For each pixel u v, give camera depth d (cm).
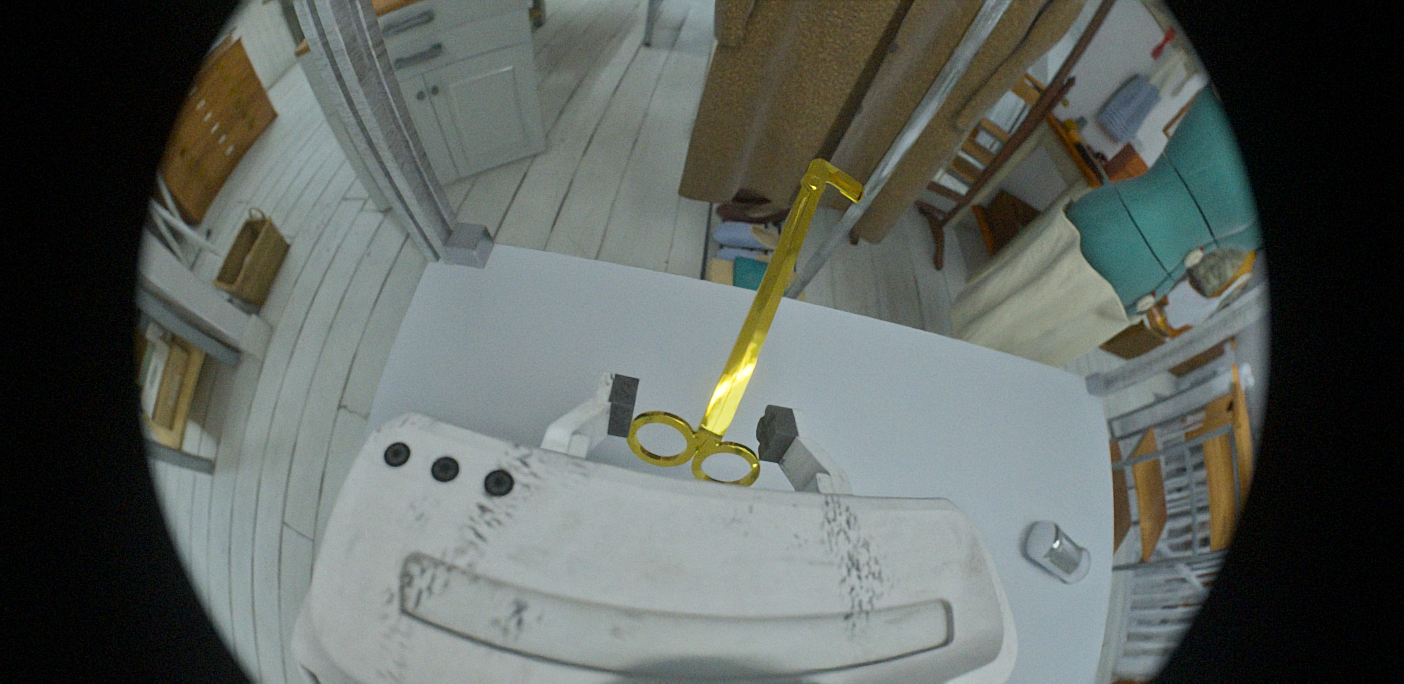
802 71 57.0
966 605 7.7
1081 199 48.1
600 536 7.9
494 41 87.9
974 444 40.2
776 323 41.8
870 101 56.4
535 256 39.9
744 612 7.2
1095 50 66.6
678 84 176.1
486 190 128.4
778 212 118.8
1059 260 51.4
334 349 92.7
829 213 153.3
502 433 32.0
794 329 41.9
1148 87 60.4
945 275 153.8
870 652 6.8
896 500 11.0
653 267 126.5
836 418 38.5
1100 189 43.5
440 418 31.2
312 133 127.9
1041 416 44.4
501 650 5.3
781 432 13.6
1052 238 54.2
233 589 43.1
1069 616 31.0
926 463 38.1
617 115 157.1
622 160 145.0
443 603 5.5
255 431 72.1
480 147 121.4
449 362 33.5
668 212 137.3
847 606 7.7
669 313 40.0
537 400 33.9
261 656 36.4
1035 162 127.3
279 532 62.8
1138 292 41.3
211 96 62.1
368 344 96.7
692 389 37.1
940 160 63.0
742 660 6.4
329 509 73.2
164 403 39.0
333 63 13.8
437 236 32.8
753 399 37.8
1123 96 73.3
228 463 62.5
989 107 48.7
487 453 8.6
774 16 44.4
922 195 164.8
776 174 80.7
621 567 7.4
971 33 24.4
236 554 50.4
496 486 8.0
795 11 44.5
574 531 7.8
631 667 5.8
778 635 7.0
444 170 120.3
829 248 60.2
